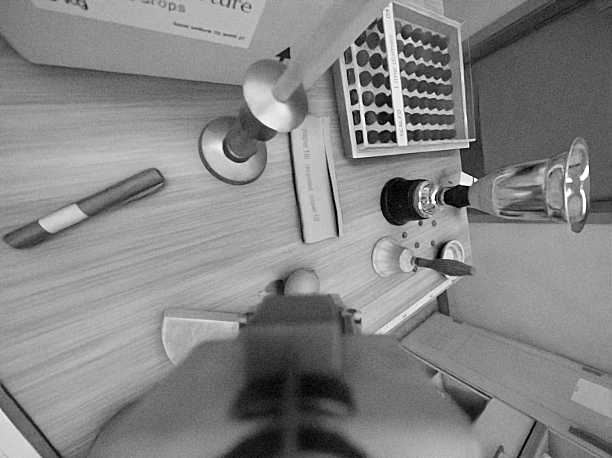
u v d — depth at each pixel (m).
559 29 1.224
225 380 0.076
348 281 0.410
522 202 0.271
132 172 0.248
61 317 0.224
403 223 0.456
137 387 0.257
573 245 1.273
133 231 0.250
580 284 1.296
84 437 0.236
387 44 0.367
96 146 0.232
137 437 0.055
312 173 0.349
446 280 0.574
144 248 0.256
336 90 0.378
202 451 0.053
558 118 1.319
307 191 0.342
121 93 0.241
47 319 0.219
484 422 1.148
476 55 1.489
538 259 1.422
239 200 0.307
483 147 1.663
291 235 0.349
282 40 0.228
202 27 0.196
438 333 1.836
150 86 0.253
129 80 0.244
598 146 1.229
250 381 0.070
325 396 0.063
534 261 1.441
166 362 0.270
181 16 0.182
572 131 1.289
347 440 0.054
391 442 0.055
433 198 0.379
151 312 0.261
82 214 0.218
